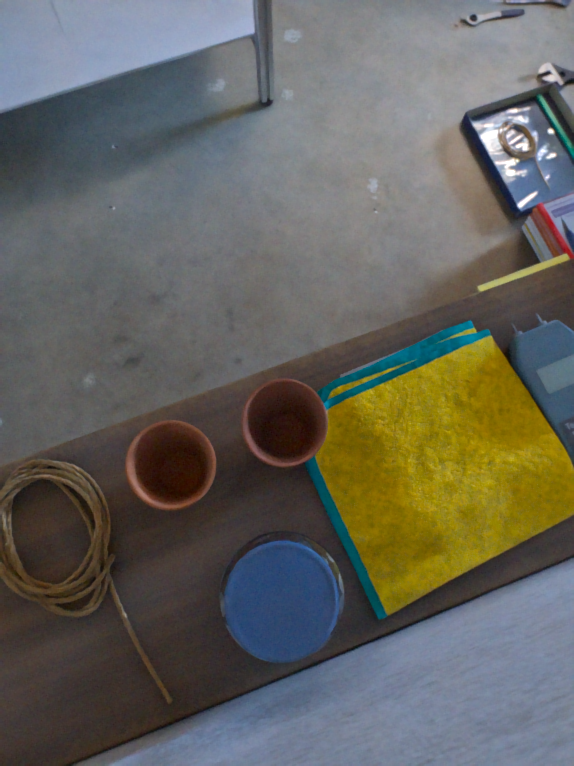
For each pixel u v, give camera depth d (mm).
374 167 1718
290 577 376
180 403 528
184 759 348
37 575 490
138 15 1570
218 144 1736
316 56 1819
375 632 480
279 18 1856
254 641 366
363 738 266
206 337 1582
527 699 237
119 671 471
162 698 466
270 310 1603
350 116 1763
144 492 464
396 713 283
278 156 1726
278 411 515
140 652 472
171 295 1613
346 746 265
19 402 1534
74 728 460
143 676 470
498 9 1870
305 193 1695
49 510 503
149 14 1571
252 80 1795
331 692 370
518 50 1829
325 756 263
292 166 1718
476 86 1793
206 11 1574
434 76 1802
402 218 1676
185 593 487
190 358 1567
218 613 483
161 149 1731
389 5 1871
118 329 1587
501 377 519
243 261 1640
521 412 507
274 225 1669
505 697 248
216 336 1583
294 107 1770
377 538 487
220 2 1582
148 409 1531
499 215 1680
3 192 1693
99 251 1646
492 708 242
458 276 1631
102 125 1752
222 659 474
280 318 1597
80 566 480
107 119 1757
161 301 1608
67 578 489
